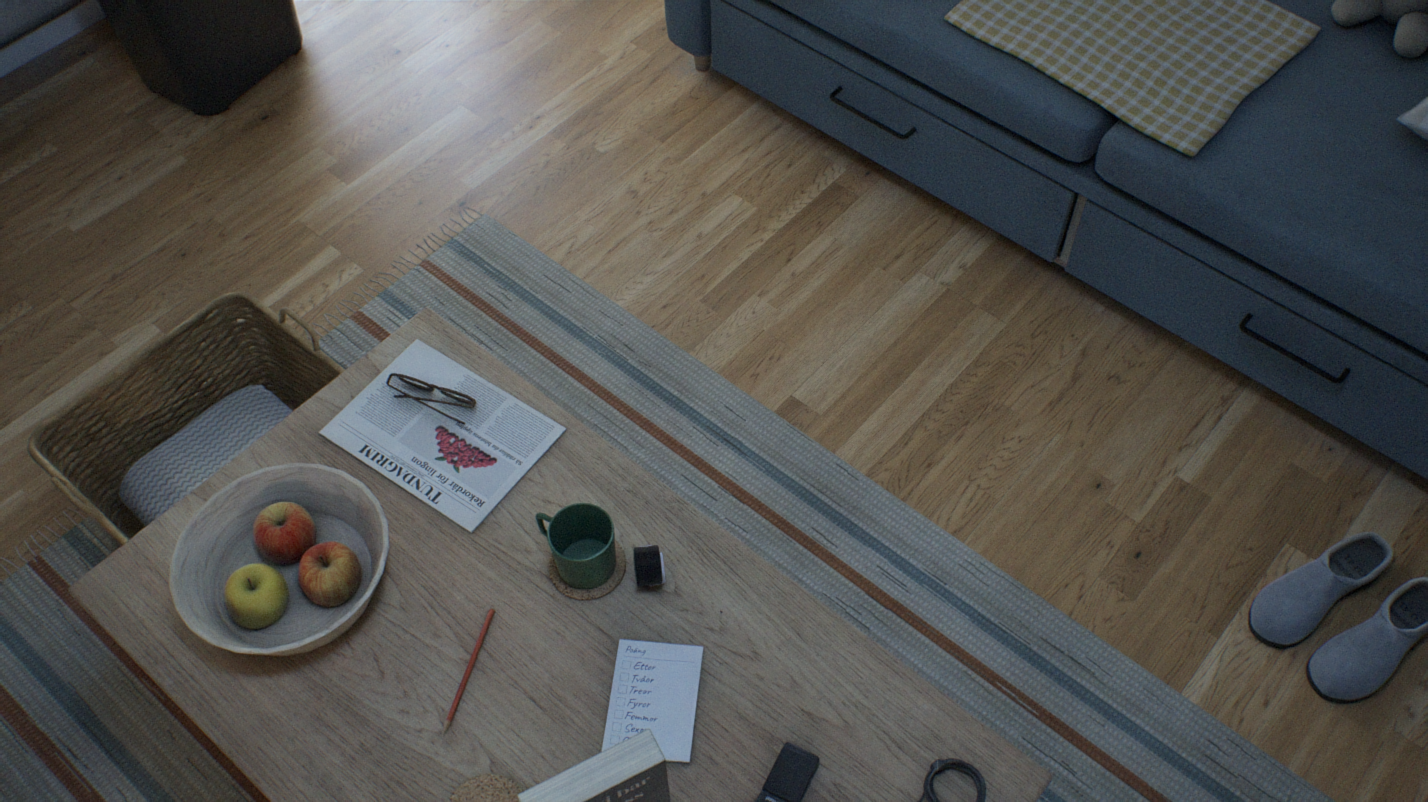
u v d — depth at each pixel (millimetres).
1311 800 1979
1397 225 2072
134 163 2787
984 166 2456
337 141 2821
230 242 2655
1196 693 2085
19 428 2397
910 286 2574
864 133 2629
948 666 2108
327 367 2143
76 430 2103
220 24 2735
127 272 2611
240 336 2274
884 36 2394
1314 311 2148
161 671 1620
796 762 1530
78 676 2111
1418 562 2216
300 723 1580
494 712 1586
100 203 2721
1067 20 2356
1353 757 2023
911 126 2521
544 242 2648
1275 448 2350
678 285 2580
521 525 1735
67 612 2176
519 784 1535
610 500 1756
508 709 1588
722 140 2813
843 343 2494
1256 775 2002
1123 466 2331
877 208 2695
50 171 2776
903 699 1591
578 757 1553
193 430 2194
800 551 2231
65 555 2238
